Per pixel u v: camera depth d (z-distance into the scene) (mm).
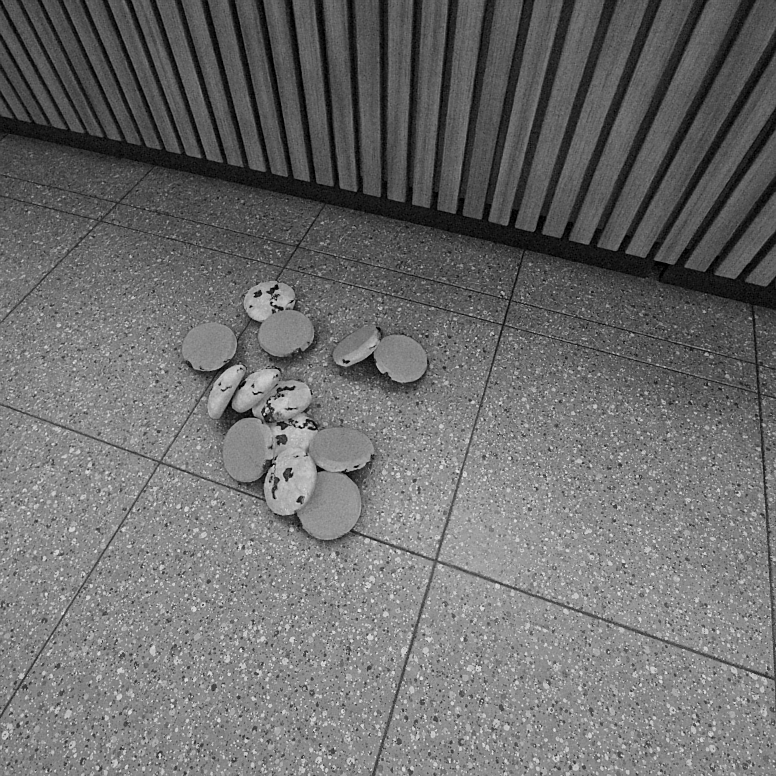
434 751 521
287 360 793
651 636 580
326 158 856
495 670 561
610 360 792
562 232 817
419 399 754
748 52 547
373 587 610
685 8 535
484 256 919
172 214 985
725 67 565
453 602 600
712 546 634
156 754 520
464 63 658
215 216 981
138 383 770
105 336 820
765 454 704
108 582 612
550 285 880
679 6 536
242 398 684
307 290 873
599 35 601
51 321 838
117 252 927
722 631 581
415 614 593
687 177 679
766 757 515
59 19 806
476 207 834
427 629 584
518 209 836
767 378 774
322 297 865
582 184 762
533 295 867
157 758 518
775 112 602
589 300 861
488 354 799
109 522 653
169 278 890
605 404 748
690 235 745
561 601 600
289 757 518
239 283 883
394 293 869
